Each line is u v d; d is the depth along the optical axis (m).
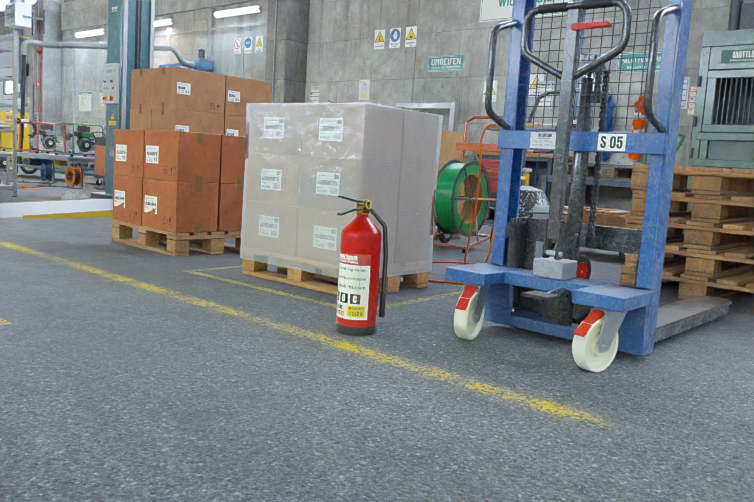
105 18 15.761
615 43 8.235
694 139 6.867
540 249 3.937
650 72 2.256
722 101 7.154
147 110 7.182
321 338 2.535
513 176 2.875
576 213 2.634
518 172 2.859
